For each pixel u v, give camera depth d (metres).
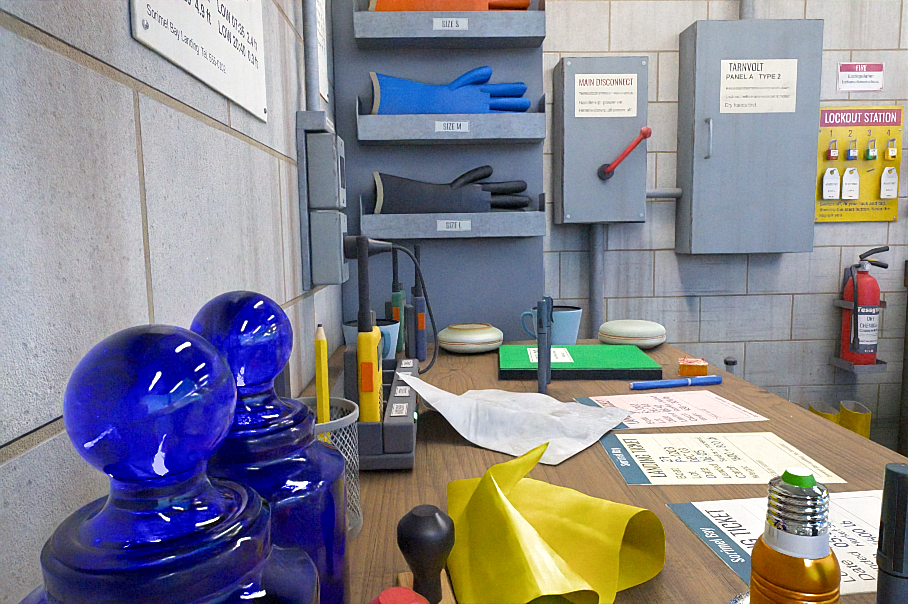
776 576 0.292
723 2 2.539
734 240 2.480
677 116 2.584
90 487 0.360
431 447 0.679
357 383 0.612
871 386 2.745
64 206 0.341
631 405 0.821
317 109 0.975
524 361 1.019
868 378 2.740
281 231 0.837
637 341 1.166
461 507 0.478
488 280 1.385
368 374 0.602
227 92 0.609
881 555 0.262
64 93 0.343
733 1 2.540
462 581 0.373
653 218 2.627
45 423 0.320
